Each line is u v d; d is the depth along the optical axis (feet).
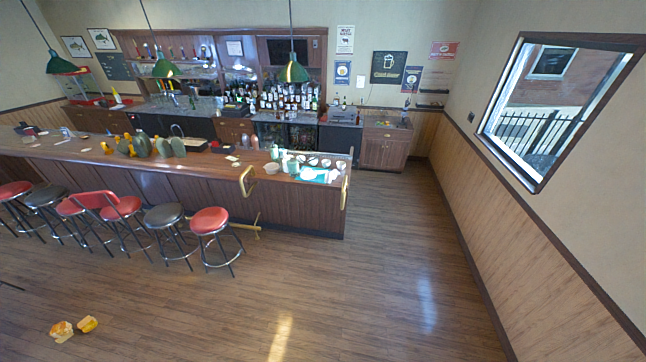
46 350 6.148
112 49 14.449
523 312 5.636
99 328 6.610
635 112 3.782
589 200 4.370
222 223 6.900
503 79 7.644
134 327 6.635
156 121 14.571
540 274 5.276
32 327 6.626
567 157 4.933
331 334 6.479
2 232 9.753
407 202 11.383
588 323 4.134
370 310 7.029
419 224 10.105
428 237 9.476
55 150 8.668
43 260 8.564
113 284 7.757
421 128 13.590
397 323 6.715
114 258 8.641
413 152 14.596
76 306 7.137
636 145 3.719
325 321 6.769
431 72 11.742
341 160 7.935
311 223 9.171
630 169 3.765
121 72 15.295
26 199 7.801
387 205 11.195
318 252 8.859
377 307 7.104
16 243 9.248
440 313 6.945
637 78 3.805
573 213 4.658
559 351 4.610
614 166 4.007
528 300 5.529
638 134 3.708
